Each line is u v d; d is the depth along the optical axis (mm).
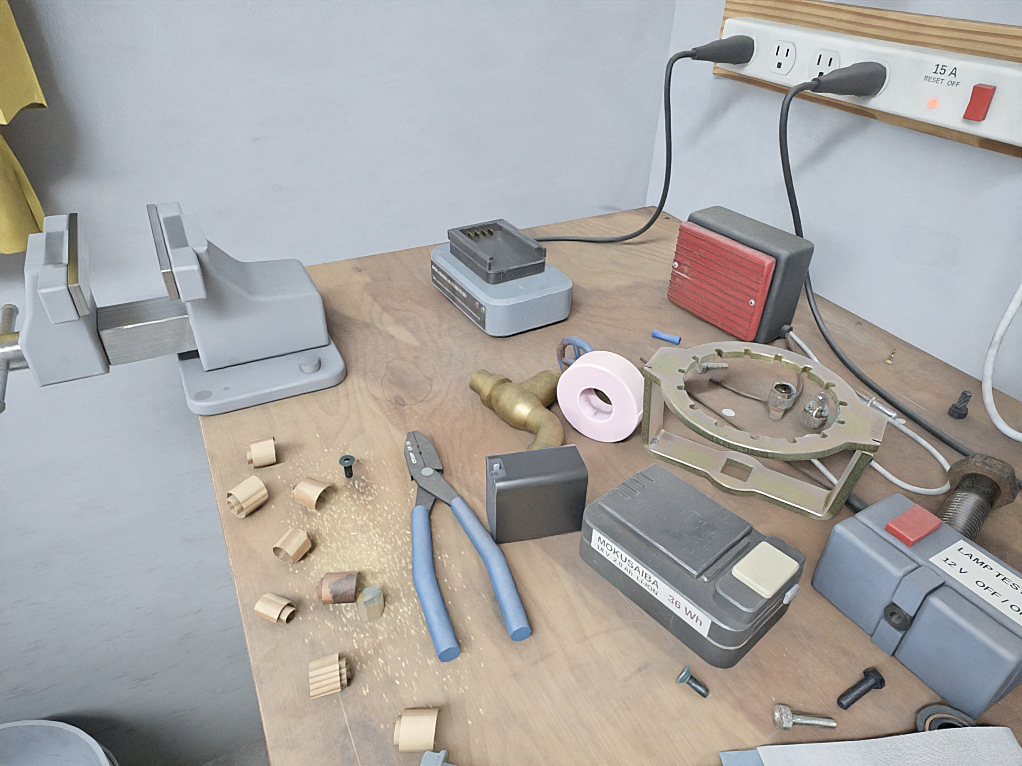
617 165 943
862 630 409
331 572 415
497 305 644
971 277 615
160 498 896
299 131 737
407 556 446
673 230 905
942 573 376
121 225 709
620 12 830
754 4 737
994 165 579
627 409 512
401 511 478
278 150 737
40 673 958
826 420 557
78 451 815
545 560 445
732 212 686
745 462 519
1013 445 553
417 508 464
